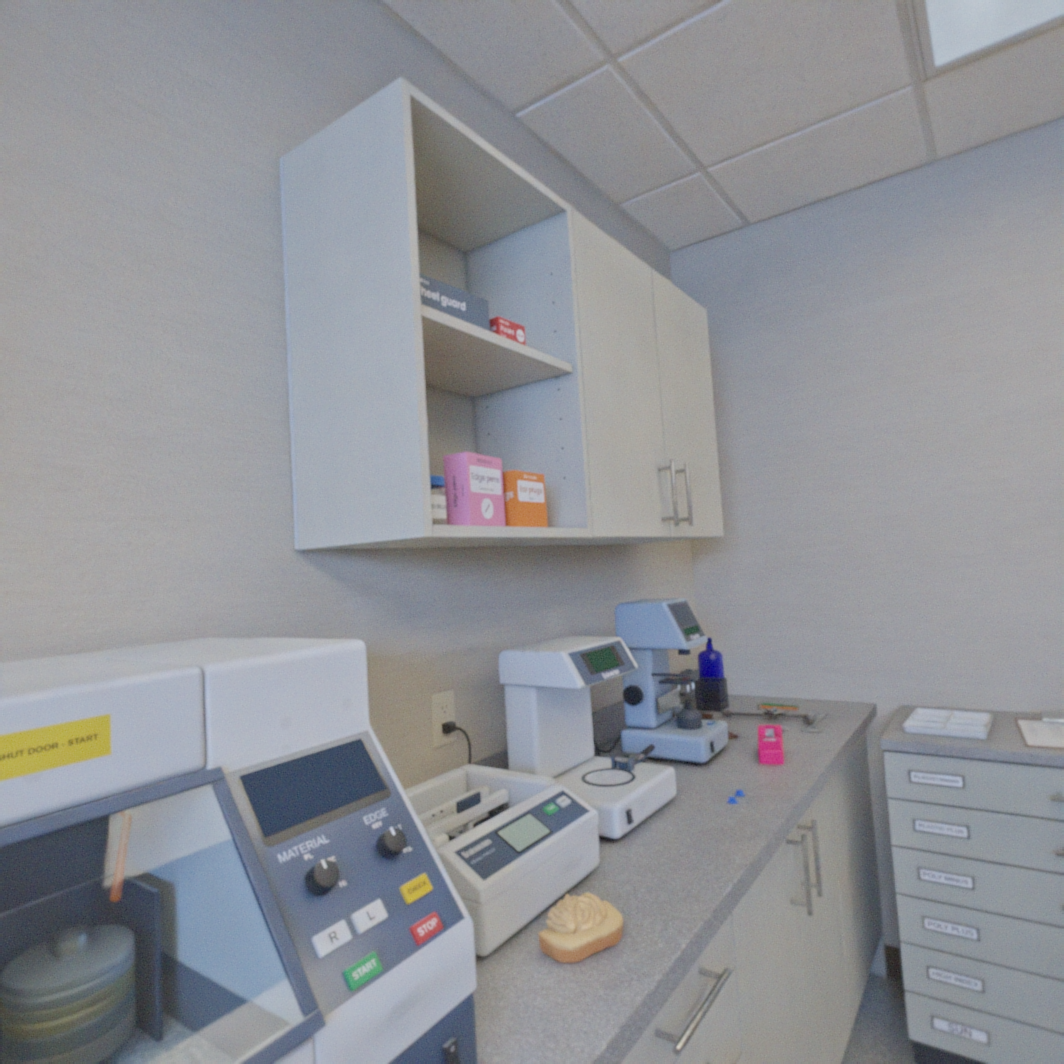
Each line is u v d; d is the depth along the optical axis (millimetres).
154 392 1011
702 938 974
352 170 1106
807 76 1763
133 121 1019
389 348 1050
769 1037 1280
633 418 1613
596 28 1562
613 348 1557
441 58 1635
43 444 888
